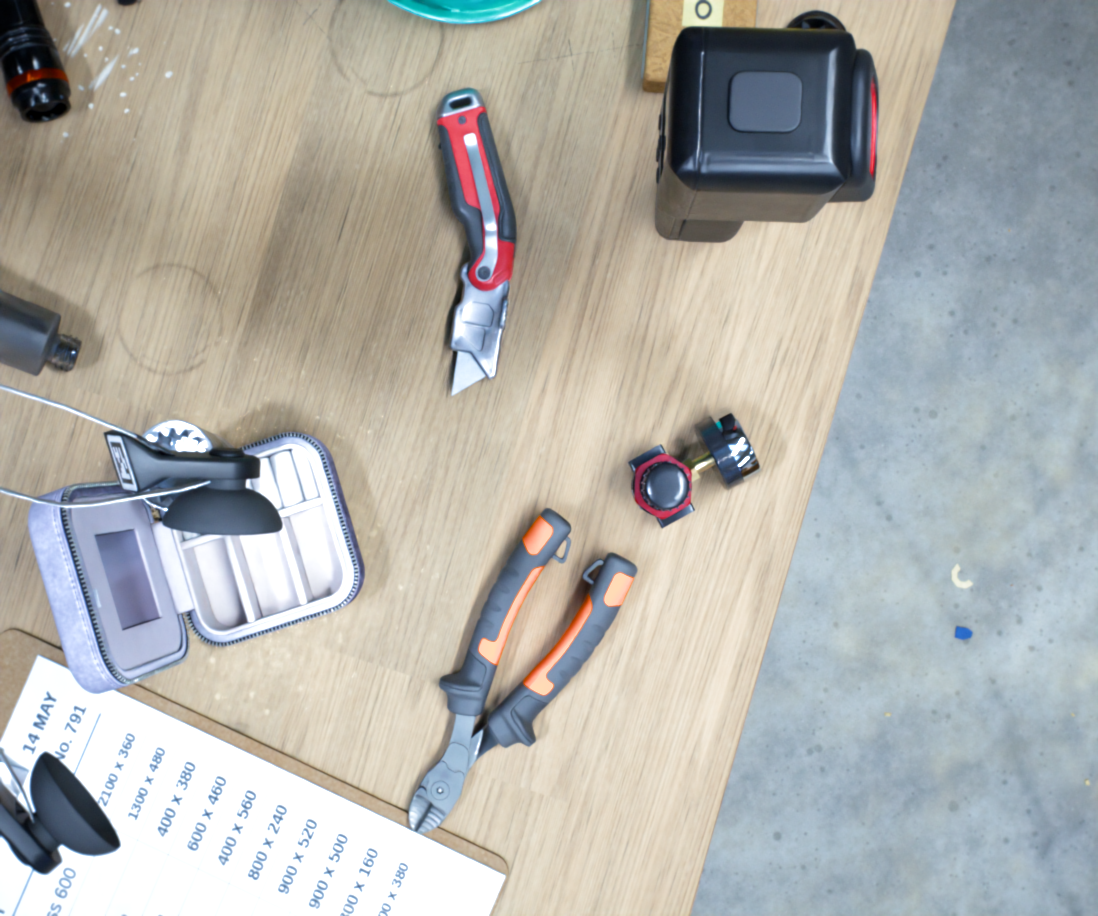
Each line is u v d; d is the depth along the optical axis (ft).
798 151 1.848
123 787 2.604
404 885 2.583
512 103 2.607
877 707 4.876
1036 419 4.868
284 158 2.620
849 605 4.883
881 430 4.885
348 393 2.612
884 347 4.888
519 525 2.599
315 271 2.616
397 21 2.616
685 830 2.583
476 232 2.538
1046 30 4.880
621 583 2.503
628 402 2.594
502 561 2.599
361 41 2.618
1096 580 4.856
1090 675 4.853
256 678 2.612
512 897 2.592
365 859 2.586
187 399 2.622
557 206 2.602
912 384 4.883
